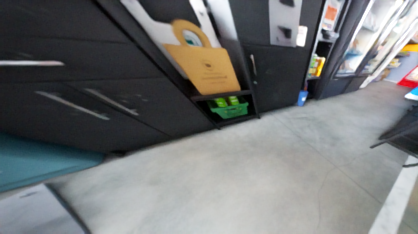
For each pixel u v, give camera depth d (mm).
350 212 525
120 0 463
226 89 700
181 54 469
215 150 733
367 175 695
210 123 791
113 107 453
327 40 937
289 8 553
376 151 877
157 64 425
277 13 543
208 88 637
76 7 275
